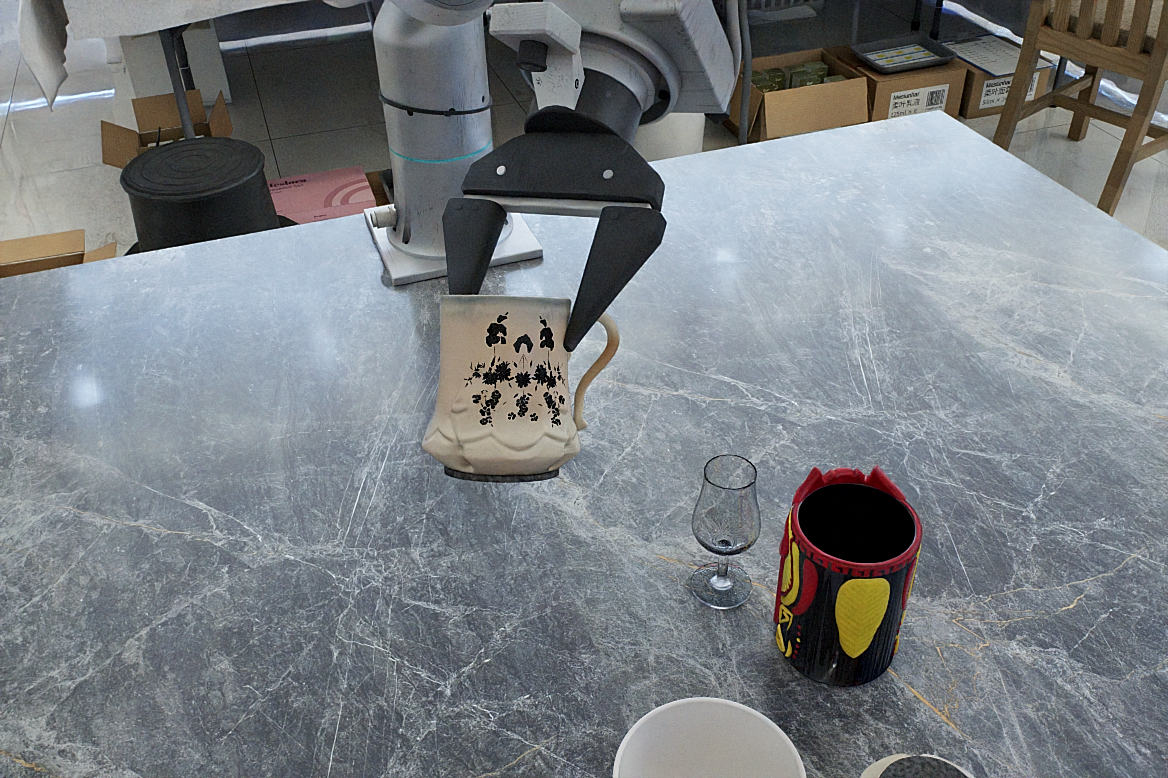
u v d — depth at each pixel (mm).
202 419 1089
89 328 1227
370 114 3508
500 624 868
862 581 739
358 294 1273
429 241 1305
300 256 1348
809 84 3228
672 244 1352
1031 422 1057
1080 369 1125
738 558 920
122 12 2354
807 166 1520
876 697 804
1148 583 888
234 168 2204
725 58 639
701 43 604
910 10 4214
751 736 716
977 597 880
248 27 4018
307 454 1042
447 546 939
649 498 982
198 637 864
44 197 3081
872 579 740
